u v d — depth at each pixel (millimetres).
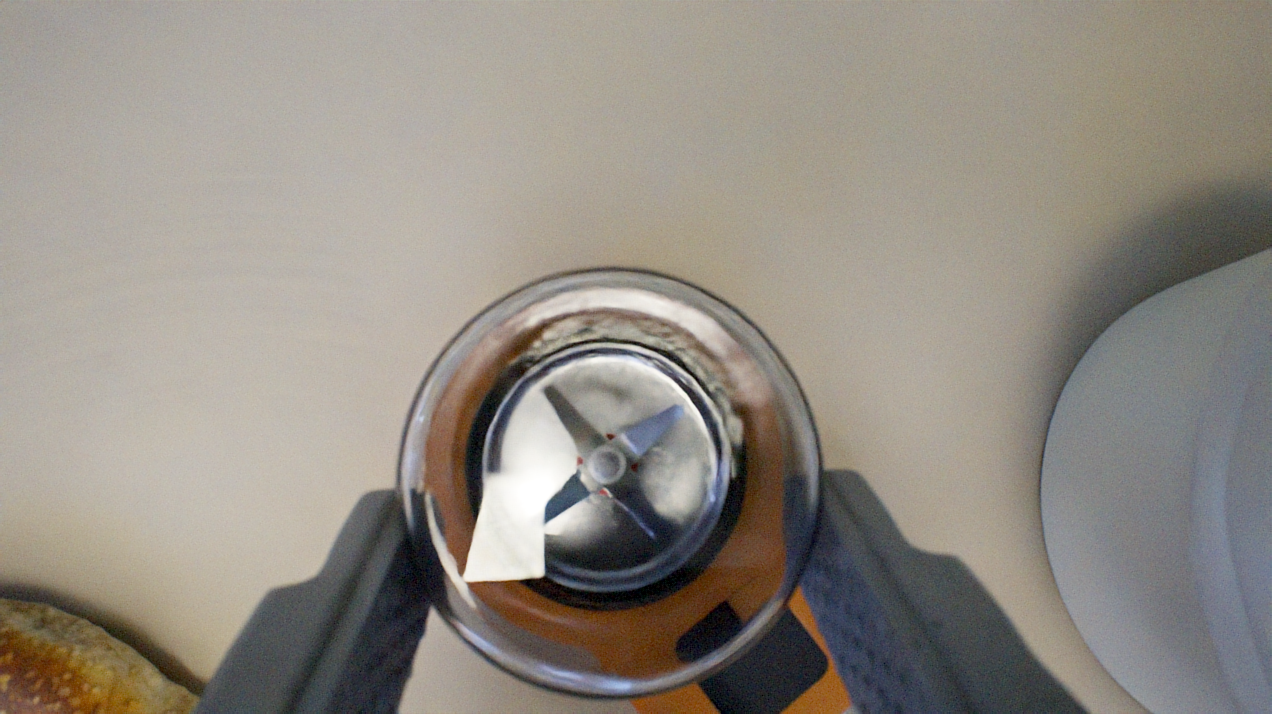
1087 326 198
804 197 199
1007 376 195
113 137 192
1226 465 124
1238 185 205
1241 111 208
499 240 193
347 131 195
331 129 195
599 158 197
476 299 191
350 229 192
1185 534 138
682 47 202
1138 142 205
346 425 186
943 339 196
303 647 77
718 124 200
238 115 194
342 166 194
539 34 201
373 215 192
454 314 190
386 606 89
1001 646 76
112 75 194
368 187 193
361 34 198
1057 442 187
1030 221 201
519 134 197
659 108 200
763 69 203
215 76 195
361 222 192
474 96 198
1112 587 163
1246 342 128
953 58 206
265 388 186
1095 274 200
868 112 202
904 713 77
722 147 199
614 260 194
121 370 185
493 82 198
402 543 99
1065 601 187
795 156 200
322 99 196
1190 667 144
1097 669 187
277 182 192
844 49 204
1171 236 202
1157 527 146
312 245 191
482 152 196
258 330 187
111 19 195
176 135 193
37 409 183
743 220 197
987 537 190
